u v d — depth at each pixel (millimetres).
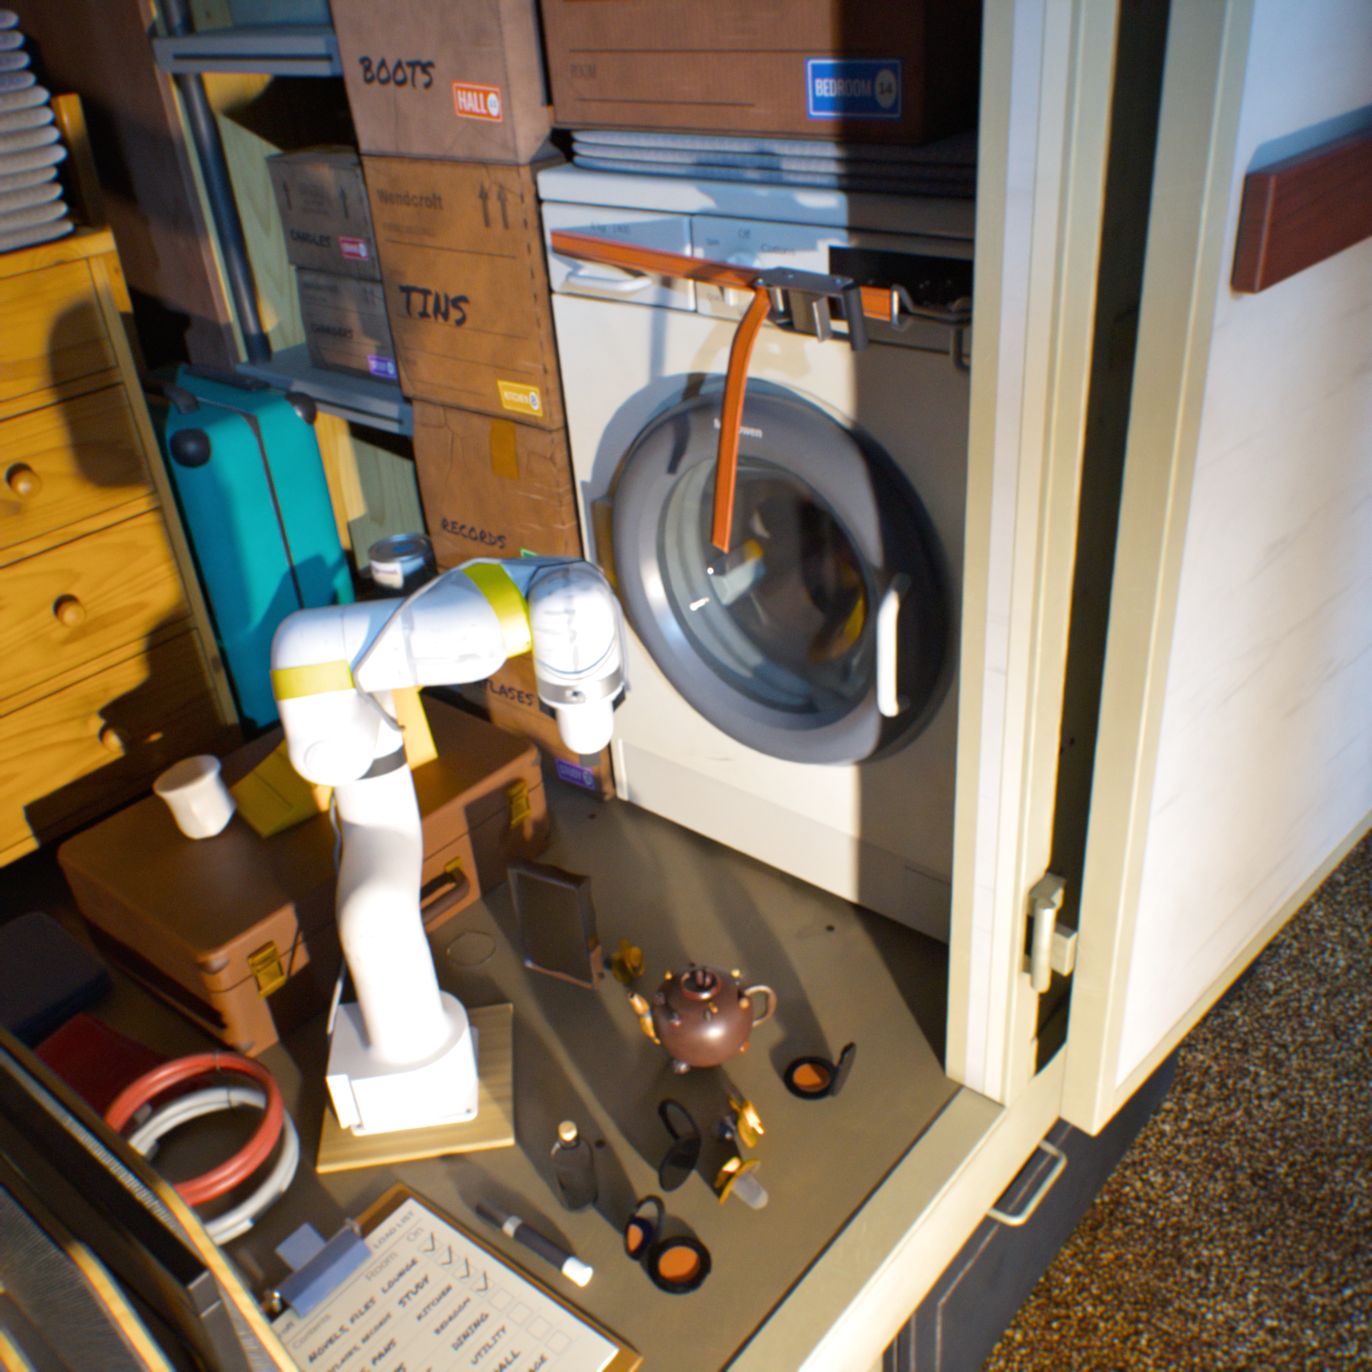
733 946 1594
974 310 985
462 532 1795
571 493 1642
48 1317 1075
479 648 1134
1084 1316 2100
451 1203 1306
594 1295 1207
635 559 1539
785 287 1151
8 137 1458
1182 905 1276
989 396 1008
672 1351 1155
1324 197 932
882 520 1279
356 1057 1368
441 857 1630
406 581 2206
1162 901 1233
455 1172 1338
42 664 1659
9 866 1847
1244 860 1367
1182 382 919
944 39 1119
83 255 1541
